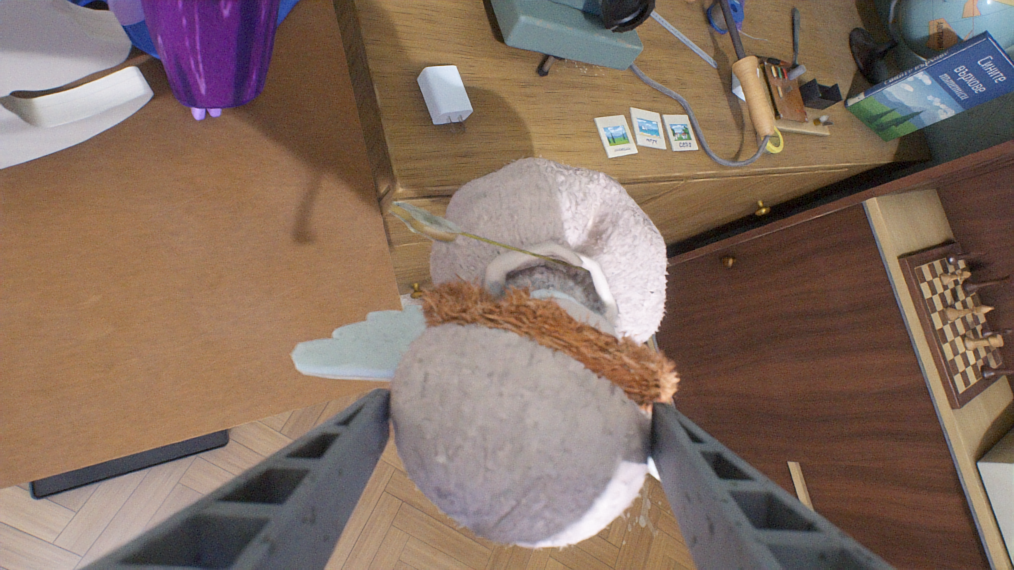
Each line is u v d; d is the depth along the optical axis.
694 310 1.394
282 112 0.399
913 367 0.999
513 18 0.500
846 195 1.340
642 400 0.136
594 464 0.116
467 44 0.559
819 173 0.940
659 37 0.740
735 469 0.105
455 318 0.147
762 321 1.239
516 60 0.590
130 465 0.884
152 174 0.344
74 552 0.864
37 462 0.283
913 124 0.987
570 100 0.618
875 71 1.069
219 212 0.359
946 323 0.995
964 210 1.130
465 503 0.116
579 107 0.623
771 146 0.787
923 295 0.975
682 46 0.763
